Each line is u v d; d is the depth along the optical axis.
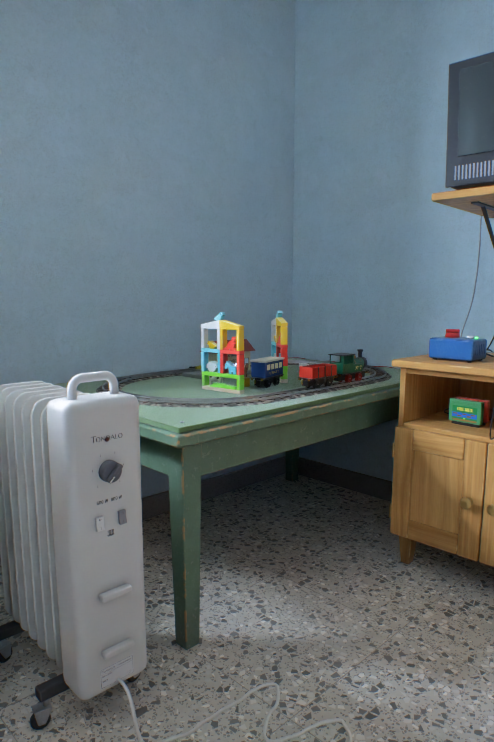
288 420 1.286
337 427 1.515
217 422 1.146
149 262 1.857
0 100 1.457
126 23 1.696
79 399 0.895
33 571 1.030
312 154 2.244
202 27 1.907
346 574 1.552
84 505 0.887
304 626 1.299
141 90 1.763
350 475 2.245
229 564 1.612
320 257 2.266
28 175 1.536
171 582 1.504
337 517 1.966
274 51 2.169
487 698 1.045
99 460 0.899
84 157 1.650
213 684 1.095
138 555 0.975
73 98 1.603
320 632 1.275
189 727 0.978
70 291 1.665
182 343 1.993
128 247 1.793
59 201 1.609
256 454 1.292
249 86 2.094
